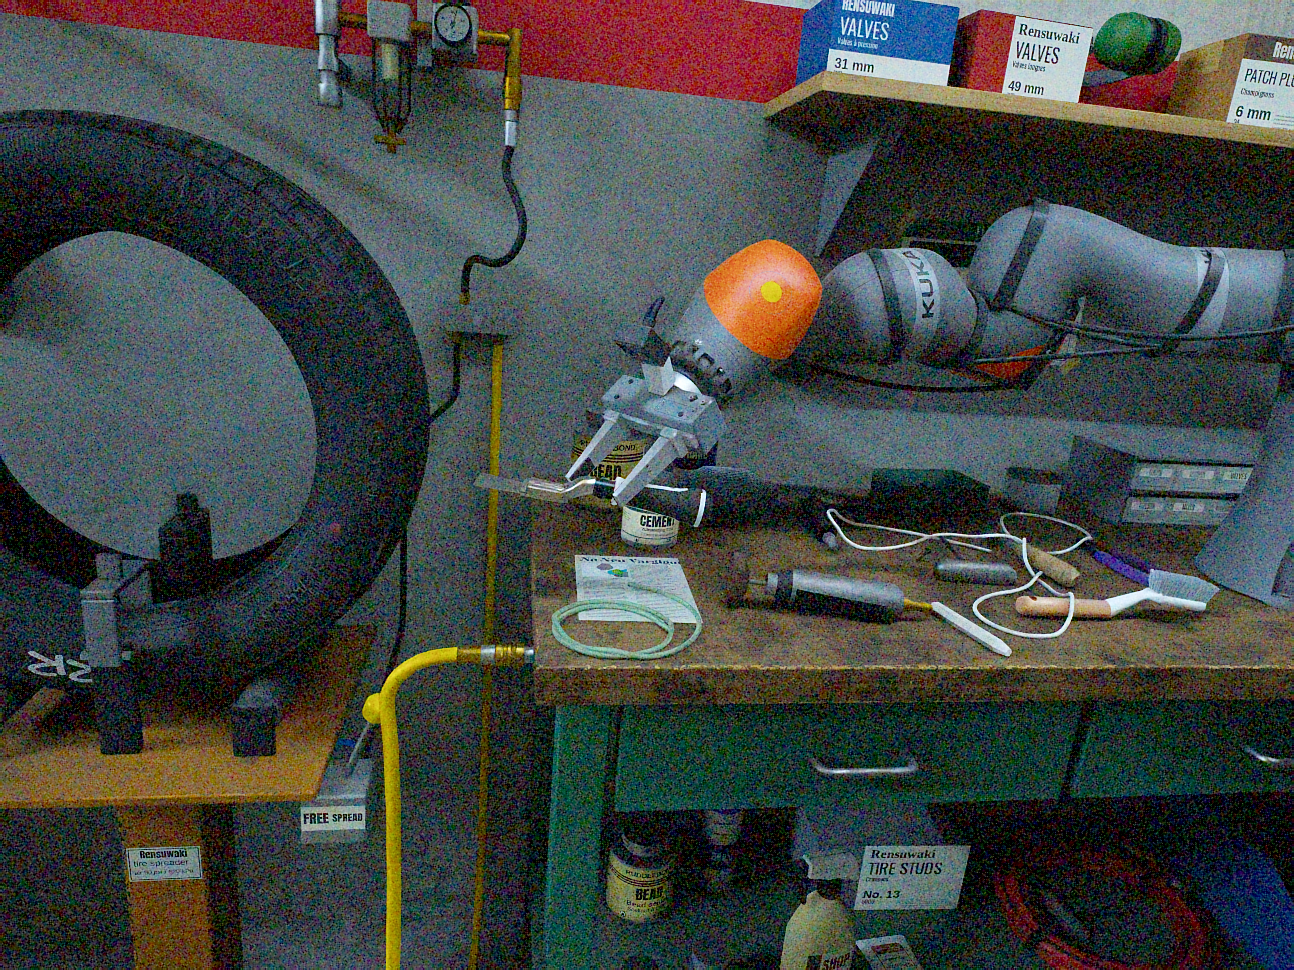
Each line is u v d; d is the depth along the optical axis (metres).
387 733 0.769
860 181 1.126
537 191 1.193
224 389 1.207
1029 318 0.998
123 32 1.062
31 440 1.187
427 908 1.524
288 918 1.485
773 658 0.769
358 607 1.335
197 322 1.175
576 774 0.796
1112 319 1.039
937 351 0.995
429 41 1.087
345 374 0.842
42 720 0.946
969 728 0.838
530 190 1.192
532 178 1.187
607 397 0.894
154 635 0.901
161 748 0.914
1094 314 1.381
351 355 0.836
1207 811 1.415
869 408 1.369
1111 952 1.310
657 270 1.252
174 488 1.237
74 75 1.068
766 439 1.358
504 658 0.763
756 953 1.251
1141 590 1.027
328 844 1.453
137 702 0.889
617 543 1.034
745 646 0.788
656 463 0.824
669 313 1.273
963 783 0.857
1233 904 1.364
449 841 1.489
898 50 1.052
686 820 1.555
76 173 0.755
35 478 1.203
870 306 0.943
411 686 1.390
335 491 0.883
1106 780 0.886
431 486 1.296
